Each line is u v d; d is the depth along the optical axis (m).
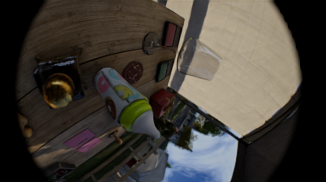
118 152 2.286
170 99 0.482
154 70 0.367
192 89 0.836
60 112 0.107
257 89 0.356
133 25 0.168
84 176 1.077
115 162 3.039
